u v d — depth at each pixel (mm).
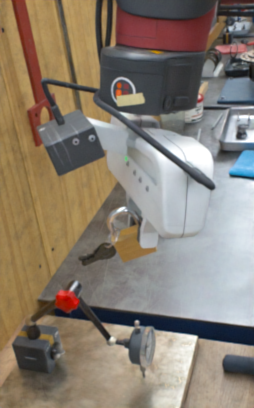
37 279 981
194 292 944
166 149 372
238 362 754
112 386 738
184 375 741
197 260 1031
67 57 968
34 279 969
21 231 913
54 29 996
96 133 428
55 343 775
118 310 928
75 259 1083
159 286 971
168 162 395
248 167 1368
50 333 773
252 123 1663
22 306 930
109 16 428
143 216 479
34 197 953
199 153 408
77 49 1104
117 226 1184
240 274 976
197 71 433
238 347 812
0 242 848
